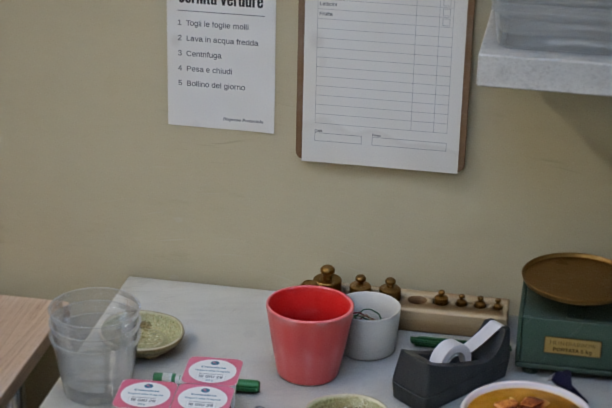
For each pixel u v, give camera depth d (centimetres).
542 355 197.3
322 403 187.0
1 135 220.9
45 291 229.2
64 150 220.0
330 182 214.3
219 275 222.8
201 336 206.6
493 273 214.9
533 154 207.4
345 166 213.0
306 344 191.4
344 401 187.7
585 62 180.8
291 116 211.7
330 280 211.2
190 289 219.5
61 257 226.5
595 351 195.6
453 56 202.9
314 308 199.8
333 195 214.9
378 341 200.1
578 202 208.7
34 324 217.5
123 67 213.6
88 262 226.0
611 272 201.1
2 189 224.1
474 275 215.5
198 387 181.0
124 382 181.7
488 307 209.1
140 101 215.0
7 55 216.1
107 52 213.2
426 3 201.0
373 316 207.0
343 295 197.2
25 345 211.8
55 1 211.8
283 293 198.2
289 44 207.9
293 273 220.6
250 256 220.8
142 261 224.3
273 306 196.6
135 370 197.8
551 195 209.1
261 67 209.8
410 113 206.8
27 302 223.7
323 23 204.5
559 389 179.7
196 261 222.7
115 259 225.0
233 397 184.9
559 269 201.6
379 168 212.2
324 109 208.8
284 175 215.2
